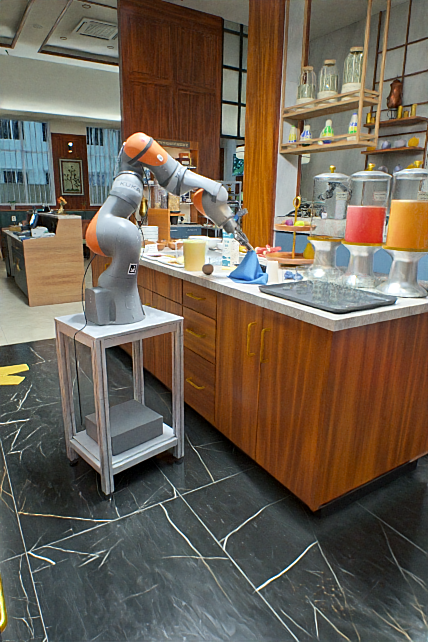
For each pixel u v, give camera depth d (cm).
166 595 137.0
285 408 169.4
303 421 161.0
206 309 213.6
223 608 132.8
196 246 220.2
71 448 203.4
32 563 147.8
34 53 833.5
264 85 475.3
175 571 146.3
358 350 151.8
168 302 251.7
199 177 189.3
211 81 680.3
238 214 193.8
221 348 206.1
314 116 458.3
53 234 518.0
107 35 772.7
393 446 182.7
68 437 201.5
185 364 243.2
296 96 453.4
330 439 156.3
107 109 969.4
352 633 124.9
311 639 123.1
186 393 247.3
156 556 152.6
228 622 128.2
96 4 618.0
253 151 508.7
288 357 163.5
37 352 355.8
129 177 178.2
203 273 220.0
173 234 670.1
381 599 136.2
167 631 125.0
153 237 358.2
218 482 194.6
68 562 148.8
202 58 662.4
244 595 137.5
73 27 744.3
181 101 662.4
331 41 710.9
